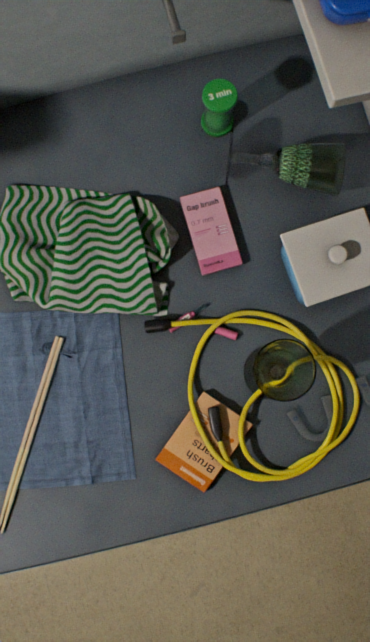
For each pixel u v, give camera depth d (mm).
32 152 975
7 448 945
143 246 942
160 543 1706
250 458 934
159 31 881
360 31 618
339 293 899
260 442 950
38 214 958
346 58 616
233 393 954
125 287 942
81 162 974
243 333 960
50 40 829
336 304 963
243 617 1694
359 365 958
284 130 979
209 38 935
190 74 984
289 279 965
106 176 973
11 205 952
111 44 882
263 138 978
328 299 900
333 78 614
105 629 1690
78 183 972
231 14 882
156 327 937
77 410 950
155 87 982
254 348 958
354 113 981
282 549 1706
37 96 973
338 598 1699
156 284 952
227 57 986
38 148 975
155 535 941
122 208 957
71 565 1701
